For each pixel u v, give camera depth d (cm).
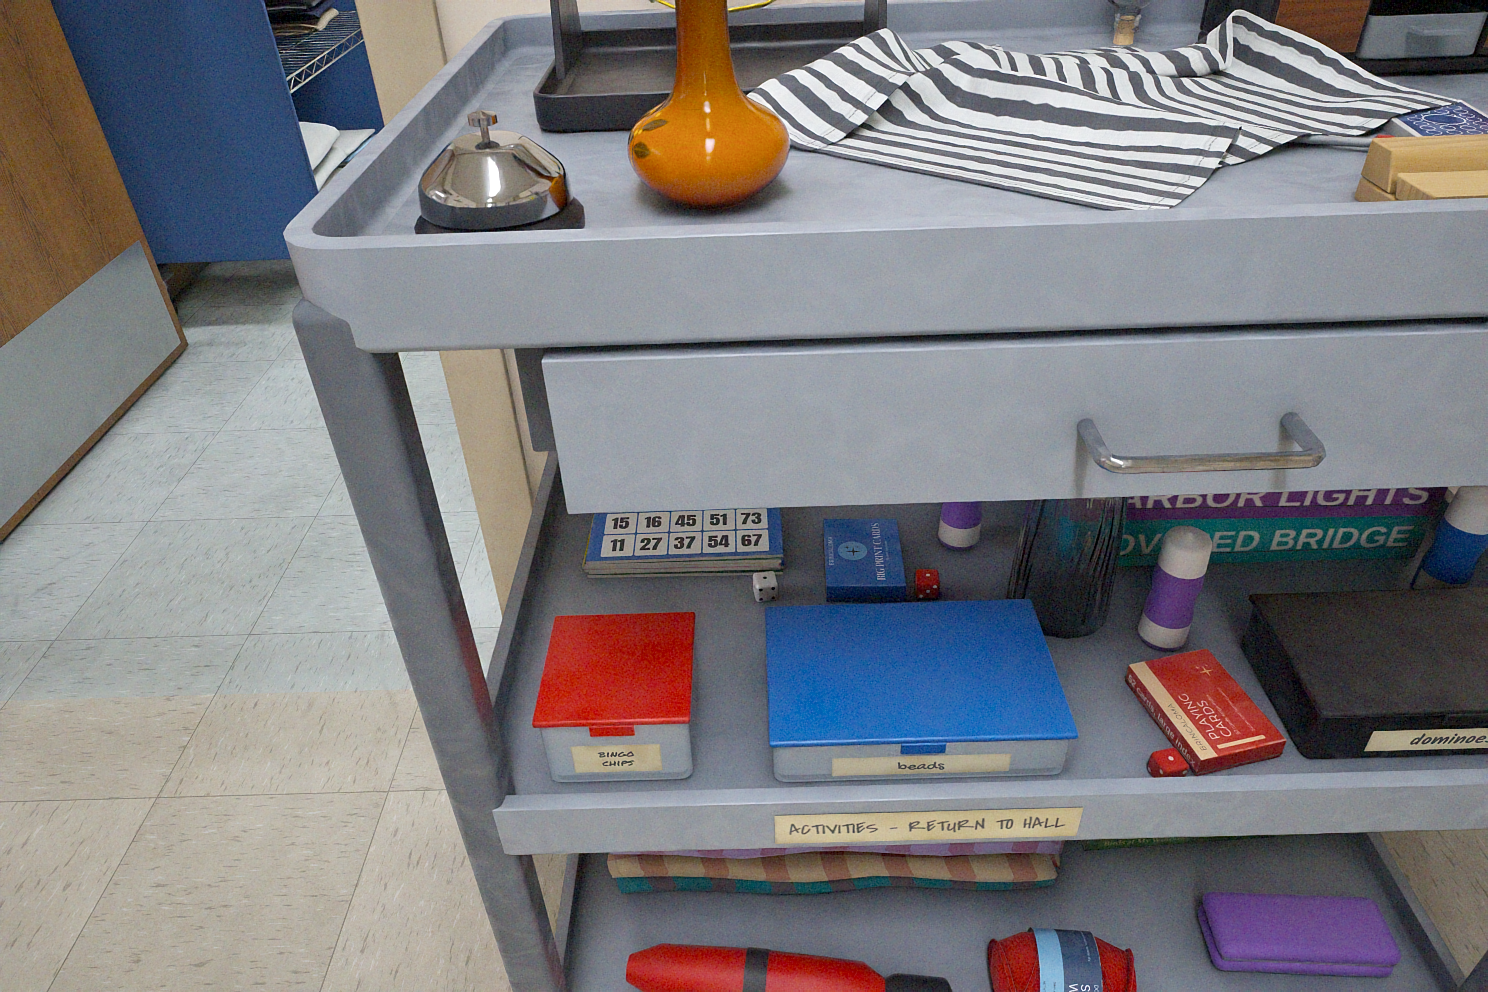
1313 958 89.9
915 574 85.9
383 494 49.6
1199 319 44.3
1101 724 71.9
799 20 81.9
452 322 44.1
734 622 81.8
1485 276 43.2
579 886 101.1
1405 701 66.2
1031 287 43.4
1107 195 51.5
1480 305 44.0
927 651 72.0
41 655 153.3
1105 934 95.8
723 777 69.2
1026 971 86.8
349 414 46.8
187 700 144.7
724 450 48.0
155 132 217.8
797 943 96.0
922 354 45.0
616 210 52.4
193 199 226.4
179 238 231.5
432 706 58.6
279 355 231.9
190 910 117.5
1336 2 65.5
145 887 120.1
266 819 127.5
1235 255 42.6
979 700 68.1
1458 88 65.8
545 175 47.8
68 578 168.2
